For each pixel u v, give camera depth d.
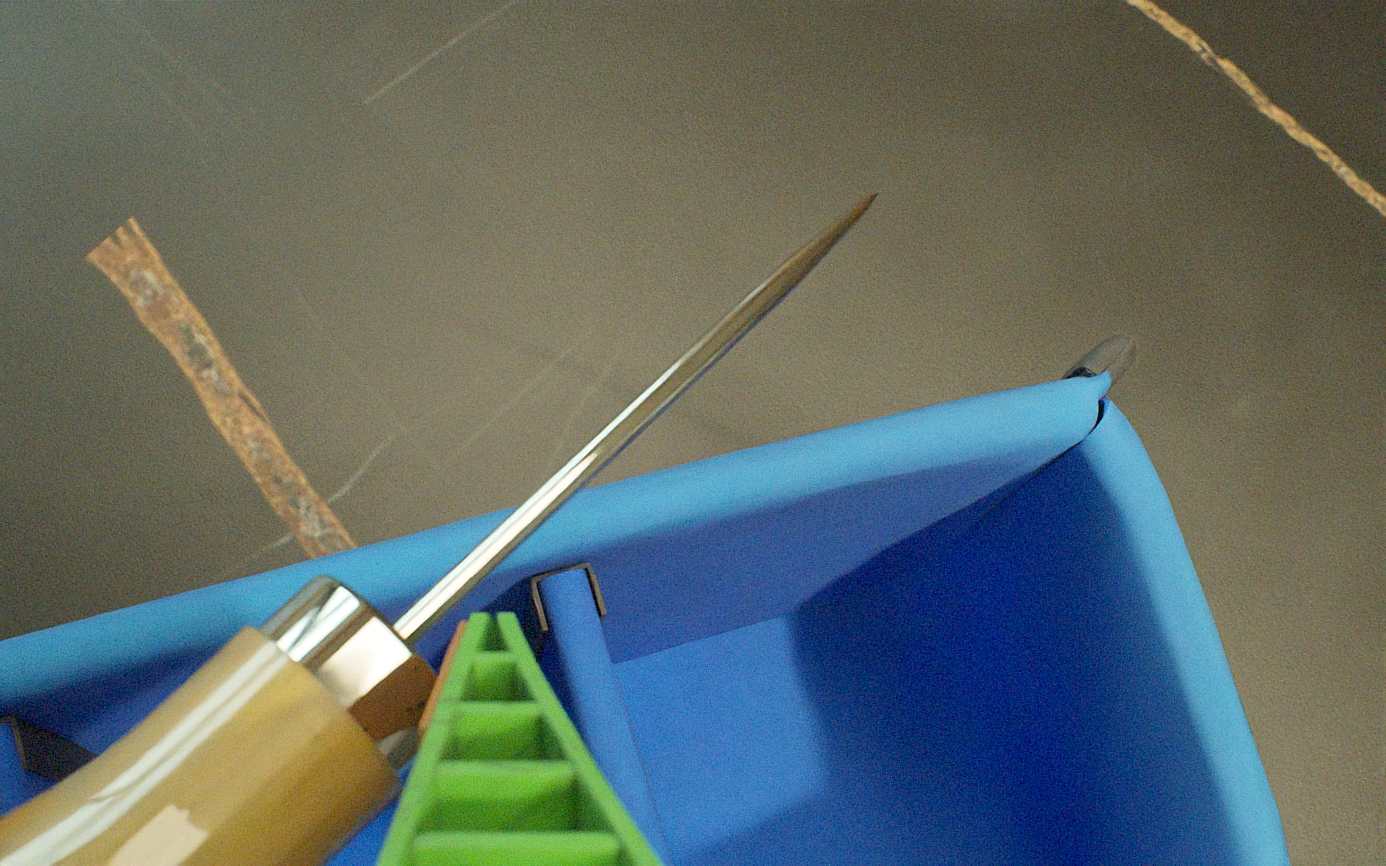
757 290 0.183
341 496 0.379
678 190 0.409
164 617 0.238
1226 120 0.434
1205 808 0.259
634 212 0.406
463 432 0.386
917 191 0.417
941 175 0.419
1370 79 0.444
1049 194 0.422
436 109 0.406
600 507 0.251
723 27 0.422
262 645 0.153
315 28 0.408
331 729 0.149
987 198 0.419
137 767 0.146
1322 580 0.404
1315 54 0.444
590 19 0.418
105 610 0.365
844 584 0.358
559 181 0.405
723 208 0.409
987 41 0.431
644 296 0.400
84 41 0.399
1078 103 0.430
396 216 0.398
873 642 0.373
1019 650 0.324
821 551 0.317
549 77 0.412
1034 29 0.434
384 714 0.153
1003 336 0.410
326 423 0.382
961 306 0.410
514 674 0.147
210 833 0.144
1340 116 0.440
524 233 0.401
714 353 0.179
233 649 0.154
